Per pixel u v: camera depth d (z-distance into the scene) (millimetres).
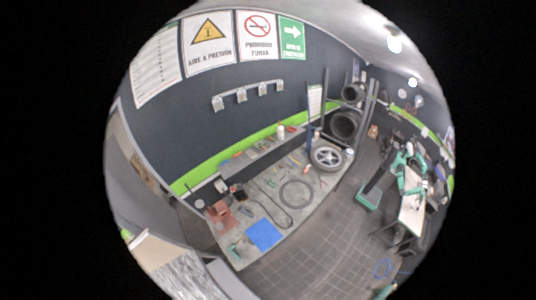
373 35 385
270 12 367
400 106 1921
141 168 1098
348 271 897
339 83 1497
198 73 434
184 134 561
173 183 614
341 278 839
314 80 1101
